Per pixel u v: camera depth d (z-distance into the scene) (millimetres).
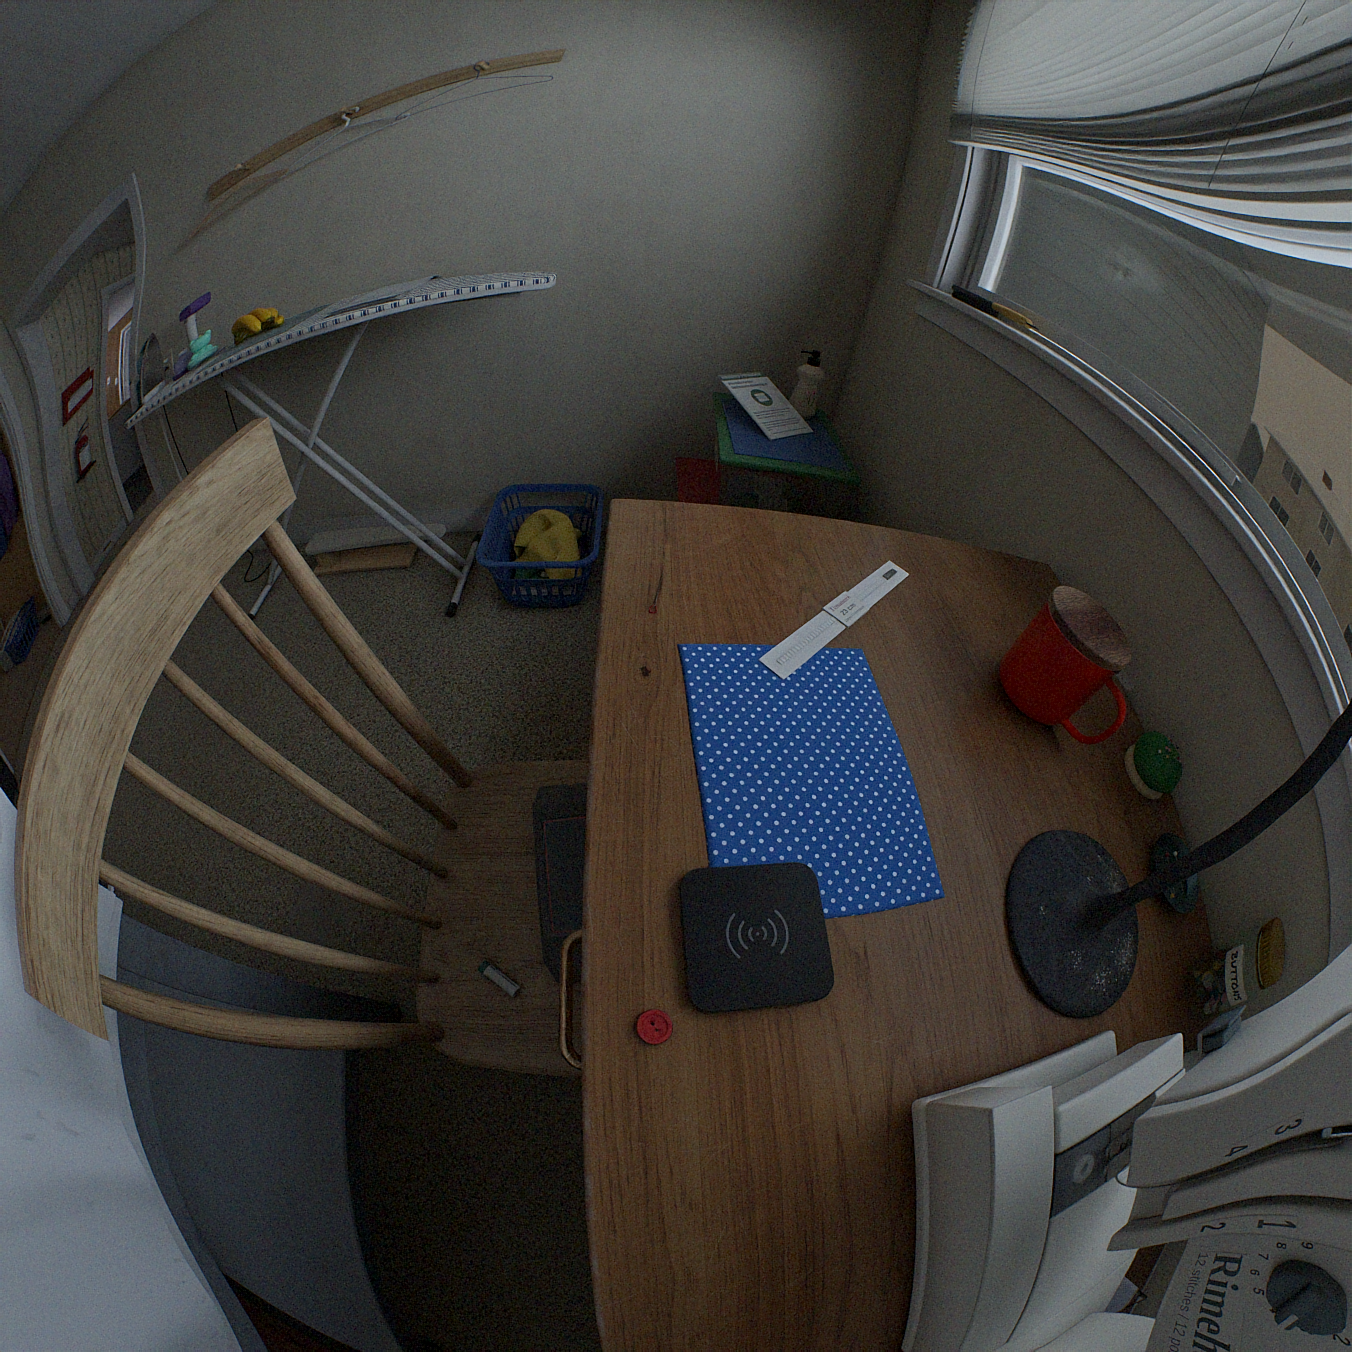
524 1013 491
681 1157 216
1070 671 341
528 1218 651
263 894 891
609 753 340
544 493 1497
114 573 155
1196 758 363
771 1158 218
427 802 537
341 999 616
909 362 862
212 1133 424
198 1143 393
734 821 324
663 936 281
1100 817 359
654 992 263
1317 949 128
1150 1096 159
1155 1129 90
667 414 1294
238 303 647
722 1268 179
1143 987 277
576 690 1274
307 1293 256
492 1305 509
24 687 937
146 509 1675
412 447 1288
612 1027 251
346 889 390
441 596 1405
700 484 1291
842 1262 180
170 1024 164
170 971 284
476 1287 532
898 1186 208
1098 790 374
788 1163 217
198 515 220
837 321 1038
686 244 862
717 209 772
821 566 477
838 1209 201
